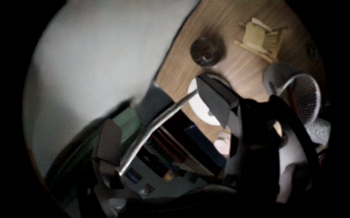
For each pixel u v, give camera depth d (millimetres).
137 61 174
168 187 2437
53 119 52
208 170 1215
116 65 135
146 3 60
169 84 278
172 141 1207
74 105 98
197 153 1211
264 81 105
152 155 2607
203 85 56
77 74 71
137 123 292
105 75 129
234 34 102
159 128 1201
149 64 221
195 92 157
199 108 221
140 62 186
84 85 98
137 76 225
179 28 161
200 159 1190
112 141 58
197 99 209
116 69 143
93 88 123
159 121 103
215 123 219
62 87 54
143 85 298
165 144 1140
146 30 114
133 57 154
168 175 2476
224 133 249
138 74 221
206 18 108
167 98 898
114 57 115
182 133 1238
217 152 918
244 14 62
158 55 214
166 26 133
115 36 82
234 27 93
